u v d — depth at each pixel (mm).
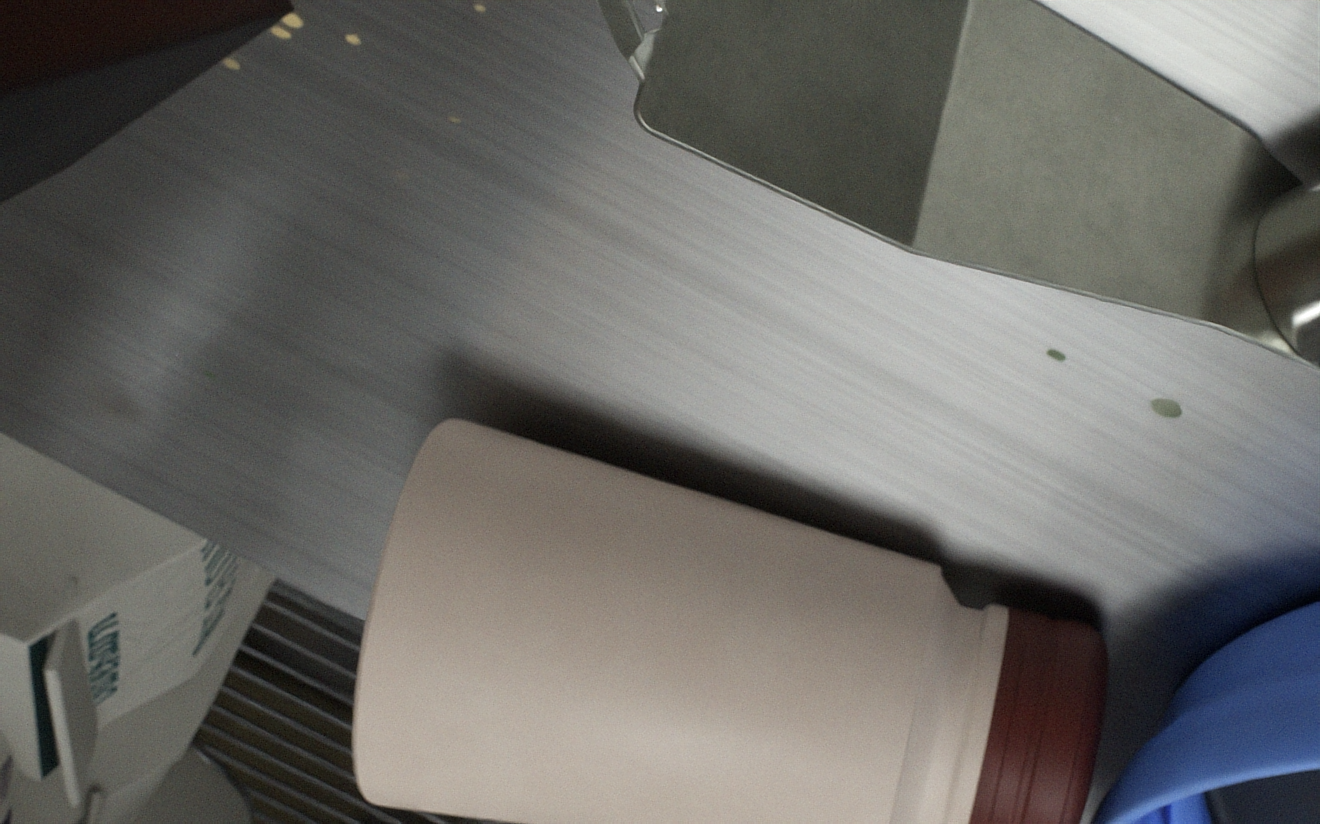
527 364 385
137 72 63
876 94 261
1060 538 368
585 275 358
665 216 339
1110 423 339
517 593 361
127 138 375
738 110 249
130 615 693
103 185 389
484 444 379
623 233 346
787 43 256
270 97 351
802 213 326
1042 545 371
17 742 722
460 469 372
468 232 361
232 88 353
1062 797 360
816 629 362
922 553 387
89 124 68
